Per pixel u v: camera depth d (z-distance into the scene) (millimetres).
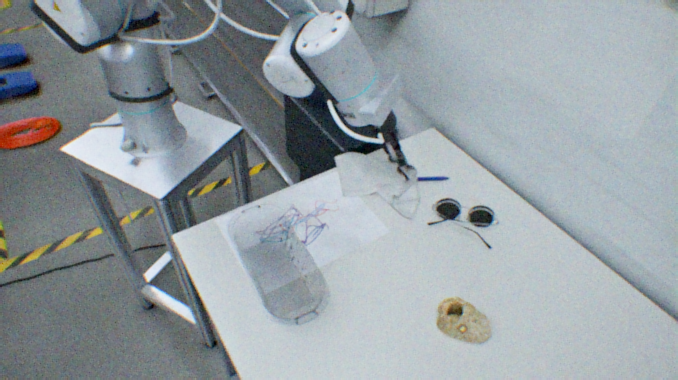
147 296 1537
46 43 2981
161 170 1072
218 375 1485
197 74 2783
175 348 1544
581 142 843
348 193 988
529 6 831
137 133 1068
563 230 953
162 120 1070
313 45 701
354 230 918
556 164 907
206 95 2571
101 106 2511
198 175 1106
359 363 723
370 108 776
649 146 741
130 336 1568
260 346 737
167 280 1734
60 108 2483
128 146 1074
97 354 1519
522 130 948
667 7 649
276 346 738
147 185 1035
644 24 682
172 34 3057
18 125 2319
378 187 992
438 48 1070
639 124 741
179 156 1110
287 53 768
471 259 878
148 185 1035
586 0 741
